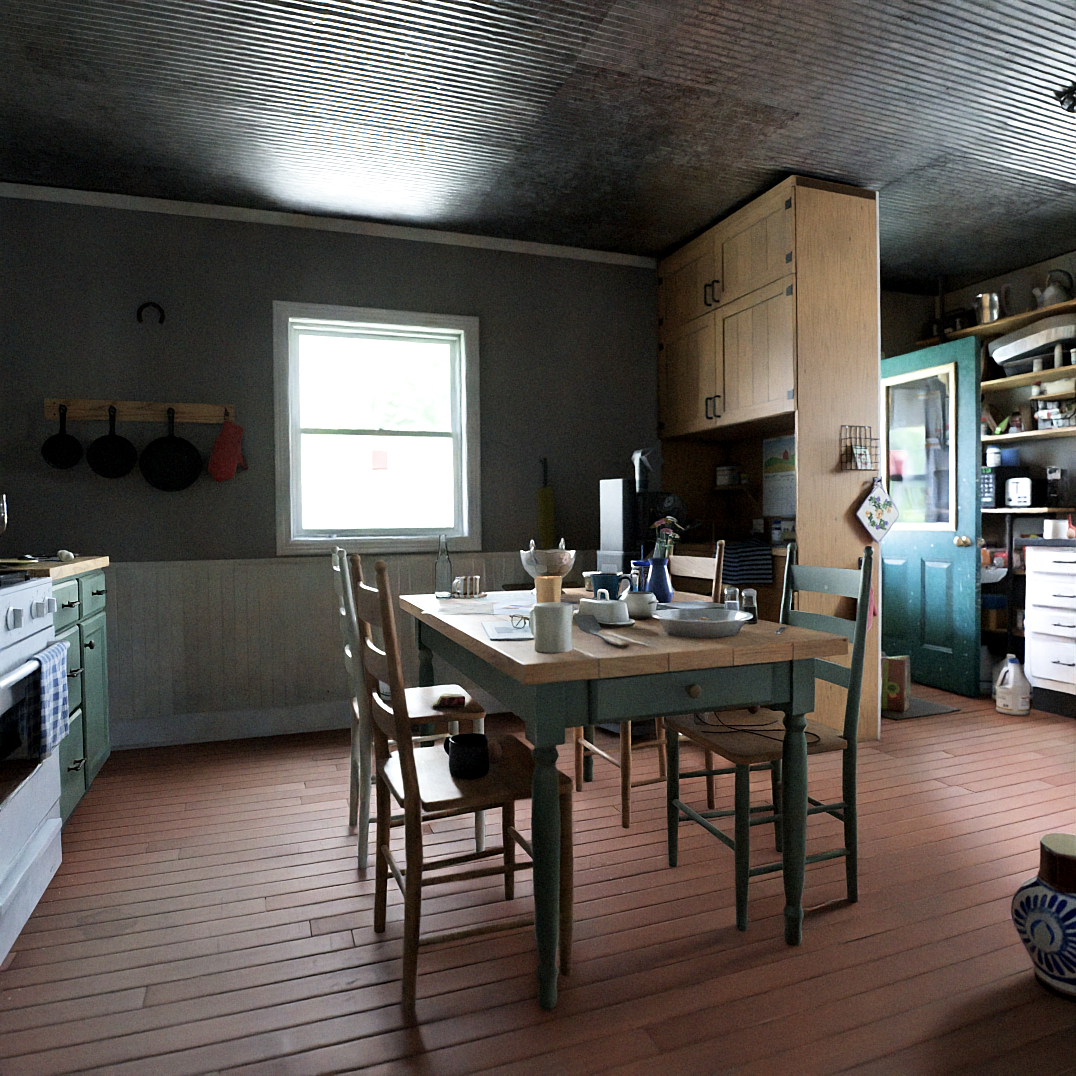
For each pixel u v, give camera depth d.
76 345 3.267
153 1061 1.379
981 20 2.181
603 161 3.083
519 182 3.281
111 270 3.308
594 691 1.528
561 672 1.444
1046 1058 1.349
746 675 1.652
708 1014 1.510
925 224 3.768
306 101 2.607
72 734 2.324
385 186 3.302
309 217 3.582
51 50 2.274
